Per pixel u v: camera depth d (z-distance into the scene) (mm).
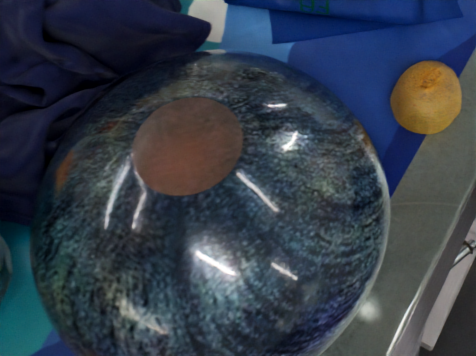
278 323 398
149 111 433
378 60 590
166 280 388
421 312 556
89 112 477
